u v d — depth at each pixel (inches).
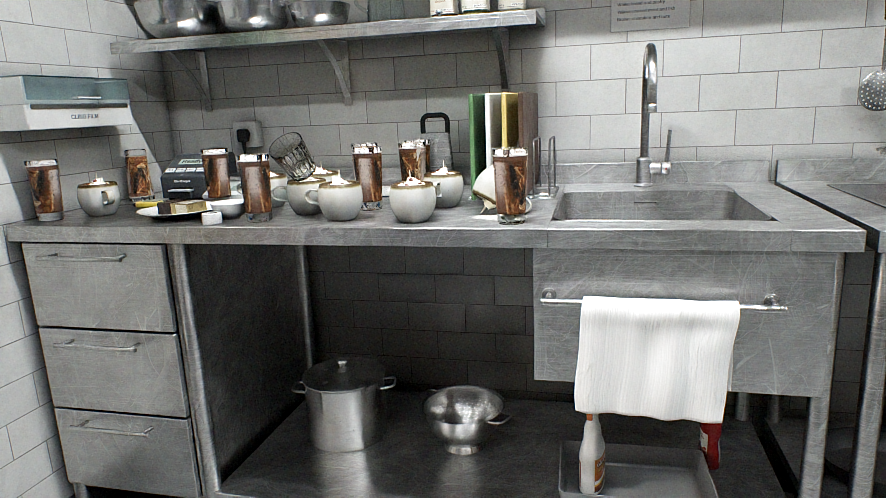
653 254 47.80
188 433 62.56
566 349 51.17
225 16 71.05
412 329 84.55
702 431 64.01
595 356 47.80
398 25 64.75
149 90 82.02
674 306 45.82
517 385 82.78
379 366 73.86
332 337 87.76
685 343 46.14
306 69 79.77
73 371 64.21
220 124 84.38
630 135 72.34
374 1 75.79
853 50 65.24
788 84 67.36
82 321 62.45
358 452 70.44
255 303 73.42
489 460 67.74
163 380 61.72
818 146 68.03
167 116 85.50
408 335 84.89
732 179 69.95
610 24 70.17
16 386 63.77
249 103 82.69
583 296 49.83
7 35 62.31
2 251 62.08
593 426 60.25
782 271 45.89
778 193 60.84
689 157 71.38
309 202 57.54
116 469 65.88
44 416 67.06
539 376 52.26
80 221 62.13
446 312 82.81
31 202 65.19
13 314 63.34
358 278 84.72
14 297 63.43
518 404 80.01
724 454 66.97
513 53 73.34
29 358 65.19
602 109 72.42
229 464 68.64
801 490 50.15
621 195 66.94
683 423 73.65
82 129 71.49
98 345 62.66
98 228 58.86
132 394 63.06
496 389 83.62
